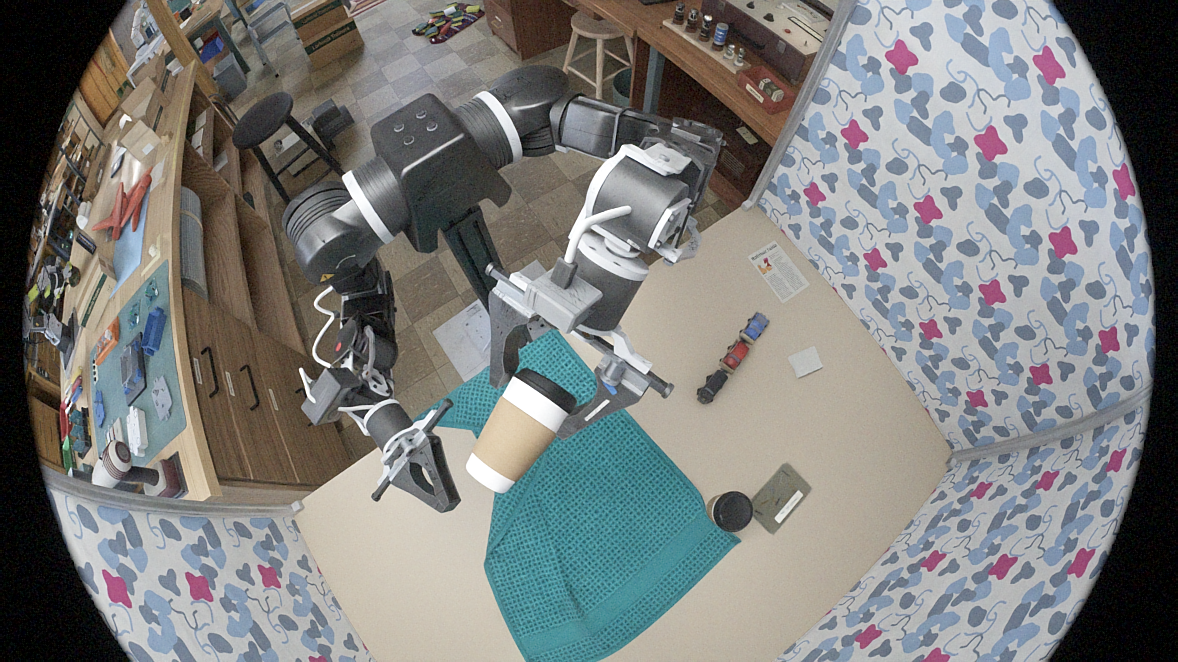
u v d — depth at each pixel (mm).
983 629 286
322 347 1645
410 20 2494
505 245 1796
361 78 2263
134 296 748
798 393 778
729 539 684
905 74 438
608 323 312
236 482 749
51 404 1207
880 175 591
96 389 653
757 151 1456
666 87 1612
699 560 675
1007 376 519
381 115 2117
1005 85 303
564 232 1815
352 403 490
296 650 447
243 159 1826
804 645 583
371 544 683
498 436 353
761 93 1020
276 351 1254
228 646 325
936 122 441
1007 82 297
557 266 253
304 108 2198
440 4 2558
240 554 484
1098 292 286
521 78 489
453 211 511
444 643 623
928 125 456
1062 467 362
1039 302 408
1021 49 243
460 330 1164
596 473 732
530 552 679
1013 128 329
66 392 607
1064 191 293
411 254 1790
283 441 1026
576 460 740
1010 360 502
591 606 650
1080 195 267
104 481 390
